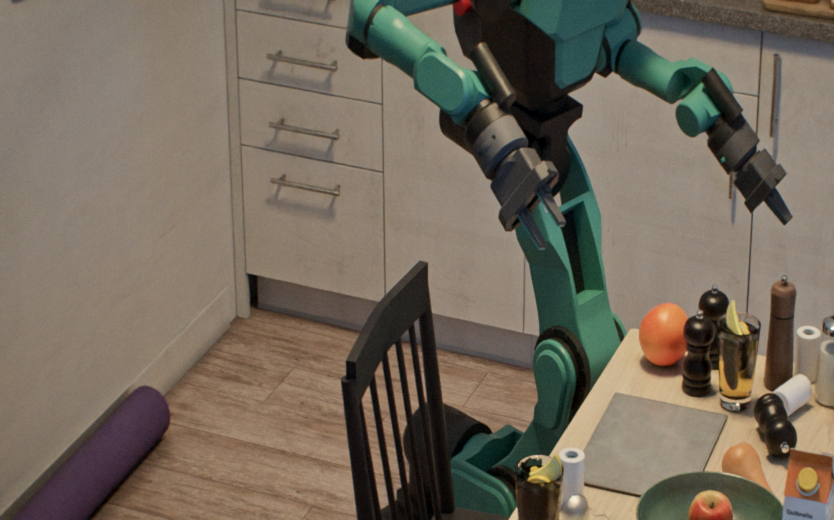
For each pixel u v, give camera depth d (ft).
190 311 18.471
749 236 17.253
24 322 15.963
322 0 17.901
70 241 16.426
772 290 12.759
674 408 12.716
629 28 14.605
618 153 17.414
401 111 17.996
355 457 12.276
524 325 18.287
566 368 14.028
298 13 18.026
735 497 11.673
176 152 17.837
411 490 15.581
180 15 17.577
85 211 16.576
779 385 12.914
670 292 17.680
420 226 18.315
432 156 18.039
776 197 14.249
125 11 16.731
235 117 18.602
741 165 14.206
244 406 18.022
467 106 11.799
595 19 13.506
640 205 17.504
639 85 14.530
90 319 16.877
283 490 16.968
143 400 17.267
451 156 17.974
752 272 17.352
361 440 12.261
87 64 16.304
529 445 14.664
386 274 18.603
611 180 17.520
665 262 17.601
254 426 17.760
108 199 16.884
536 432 14.461
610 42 14.496
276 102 18.402
